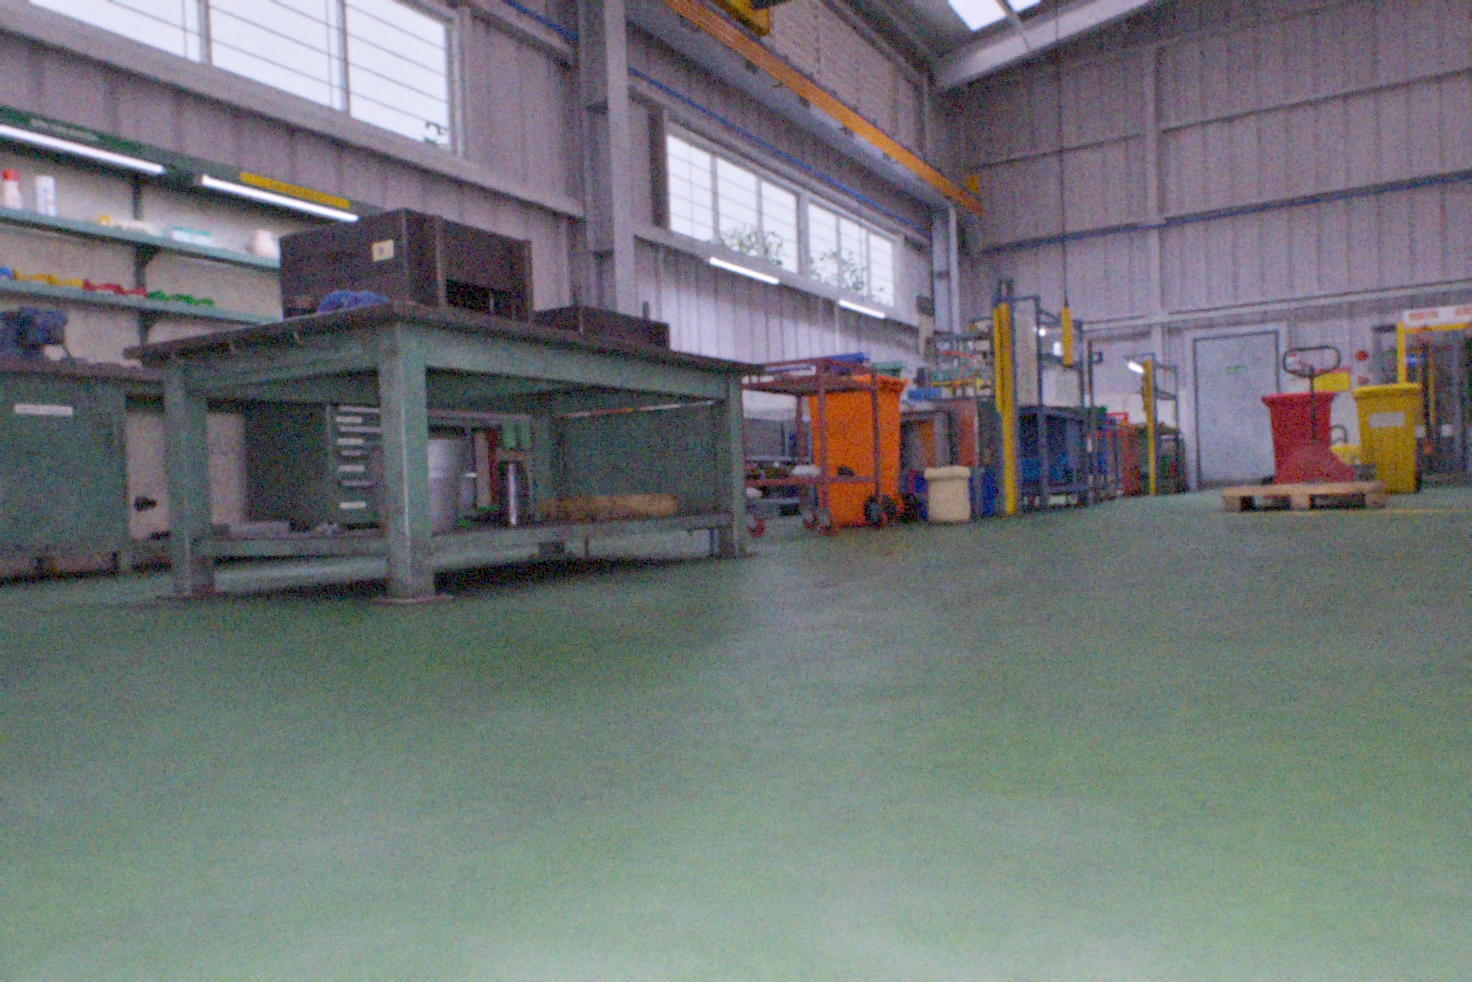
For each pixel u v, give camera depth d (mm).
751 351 10701
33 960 590
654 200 9205
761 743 1019
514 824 796
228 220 5502
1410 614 1734
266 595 3021
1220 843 698
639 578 3094
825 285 11798
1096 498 9820
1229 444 14411
